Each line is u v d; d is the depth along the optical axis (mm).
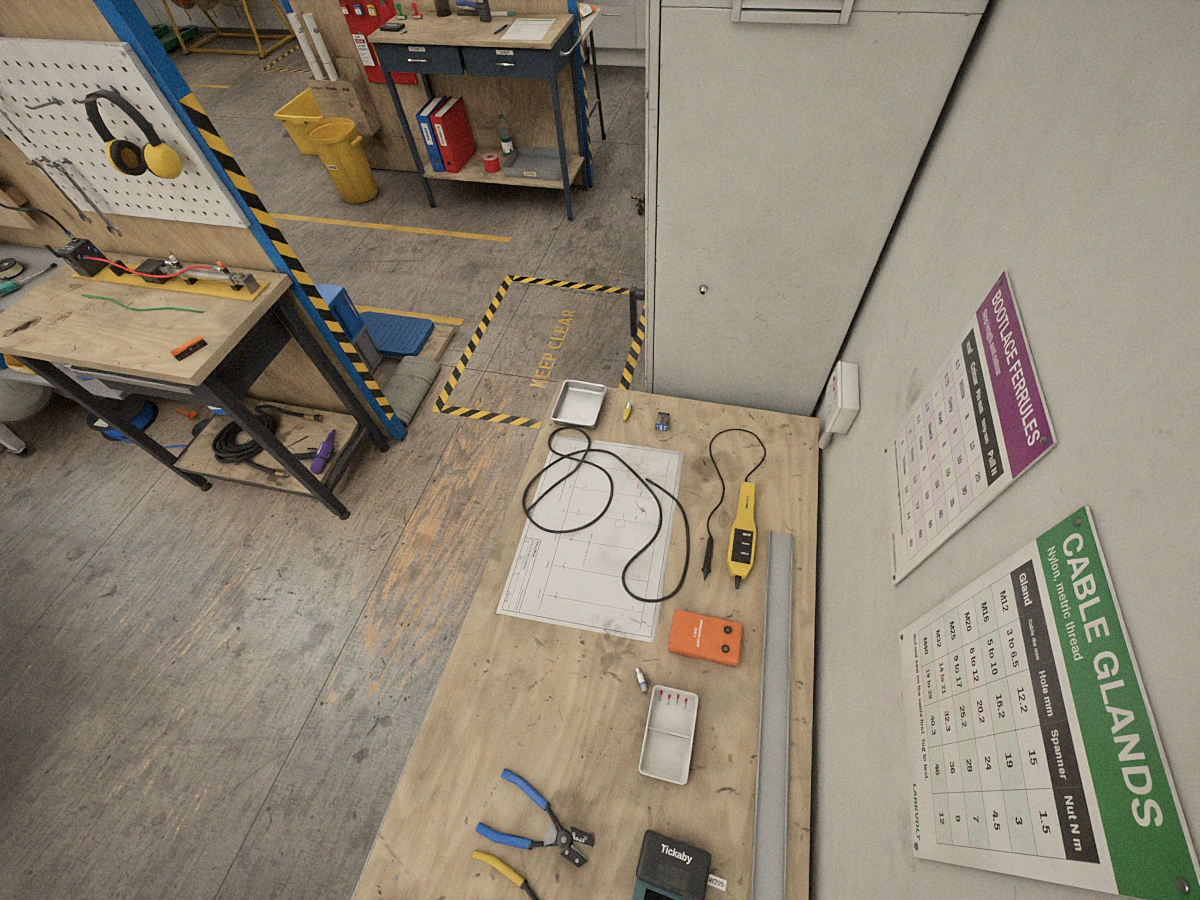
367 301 2893
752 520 1002
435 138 3088
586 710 847
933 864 447
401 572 1966
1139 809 265
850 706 707
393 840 760
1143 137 348
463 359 2600
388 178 3660
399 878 734
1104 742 293
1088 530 331
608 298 2820
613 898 712
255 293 1533
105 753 1657
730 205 886
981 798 392
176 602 1936
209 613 1906
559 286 2896
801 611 923
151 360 1397
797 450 1119
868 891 560
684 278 1027
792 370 1160
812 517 1027
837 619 830
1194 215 298
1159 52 347
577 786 788
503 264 3033
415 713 1685
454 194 3500
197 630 1872
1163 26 347
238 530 2099
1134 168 351
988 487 454
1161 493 289
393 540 2044
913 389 676
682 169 855
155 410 2488
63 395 2491
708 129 797
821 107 740
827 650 855
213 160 1316
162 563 2030
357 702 1712
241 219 1433
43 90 1239
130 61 1129
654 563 986
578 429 1169
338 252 3173
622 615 932
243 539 2075
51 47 1145
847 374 947
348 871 1461
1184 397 285
